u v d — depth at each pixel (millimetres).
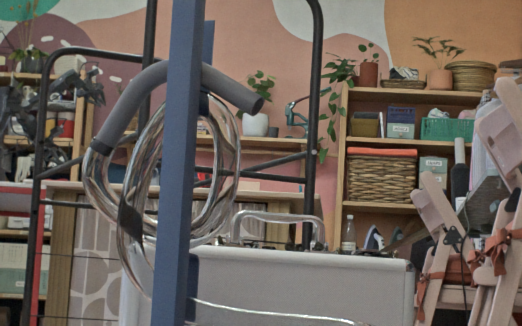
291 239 6286
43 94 4594
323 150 7510
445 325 5838
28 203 5845
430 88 7542
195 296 1609
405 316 1866
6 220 7674
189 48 1582
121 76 7918
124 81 7914
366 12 7923
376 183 7457
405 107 7507
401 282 1871
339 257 1857
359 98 7735
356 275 1857
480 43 7880
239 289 1818
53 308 5581
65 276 5597
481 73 7558
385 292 1864
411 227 7723
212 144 7851
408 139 7484
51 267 5603
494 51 7872
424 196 3884
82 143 7874
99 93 6114
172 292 1547
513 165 2653
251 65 7904
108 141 1647
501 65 5119
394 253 1889
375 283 1862
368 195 7457
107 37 7950
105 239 5631
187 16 1589
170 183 1567
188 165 1574
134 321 1780
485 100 5336
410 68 7635
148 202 5626
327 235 7765
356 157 7468
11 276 7453
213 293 1809
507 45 7874
